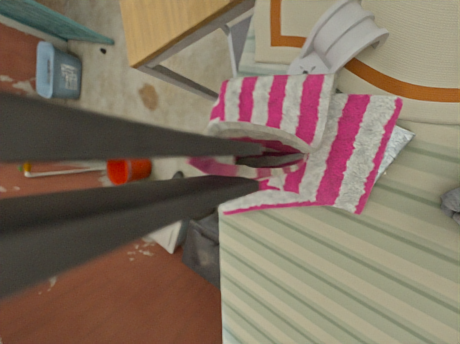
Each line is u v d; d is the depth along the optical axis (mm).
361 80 172
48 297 661
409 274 168
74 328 600
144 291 775
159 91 1481
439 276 158
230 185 53
